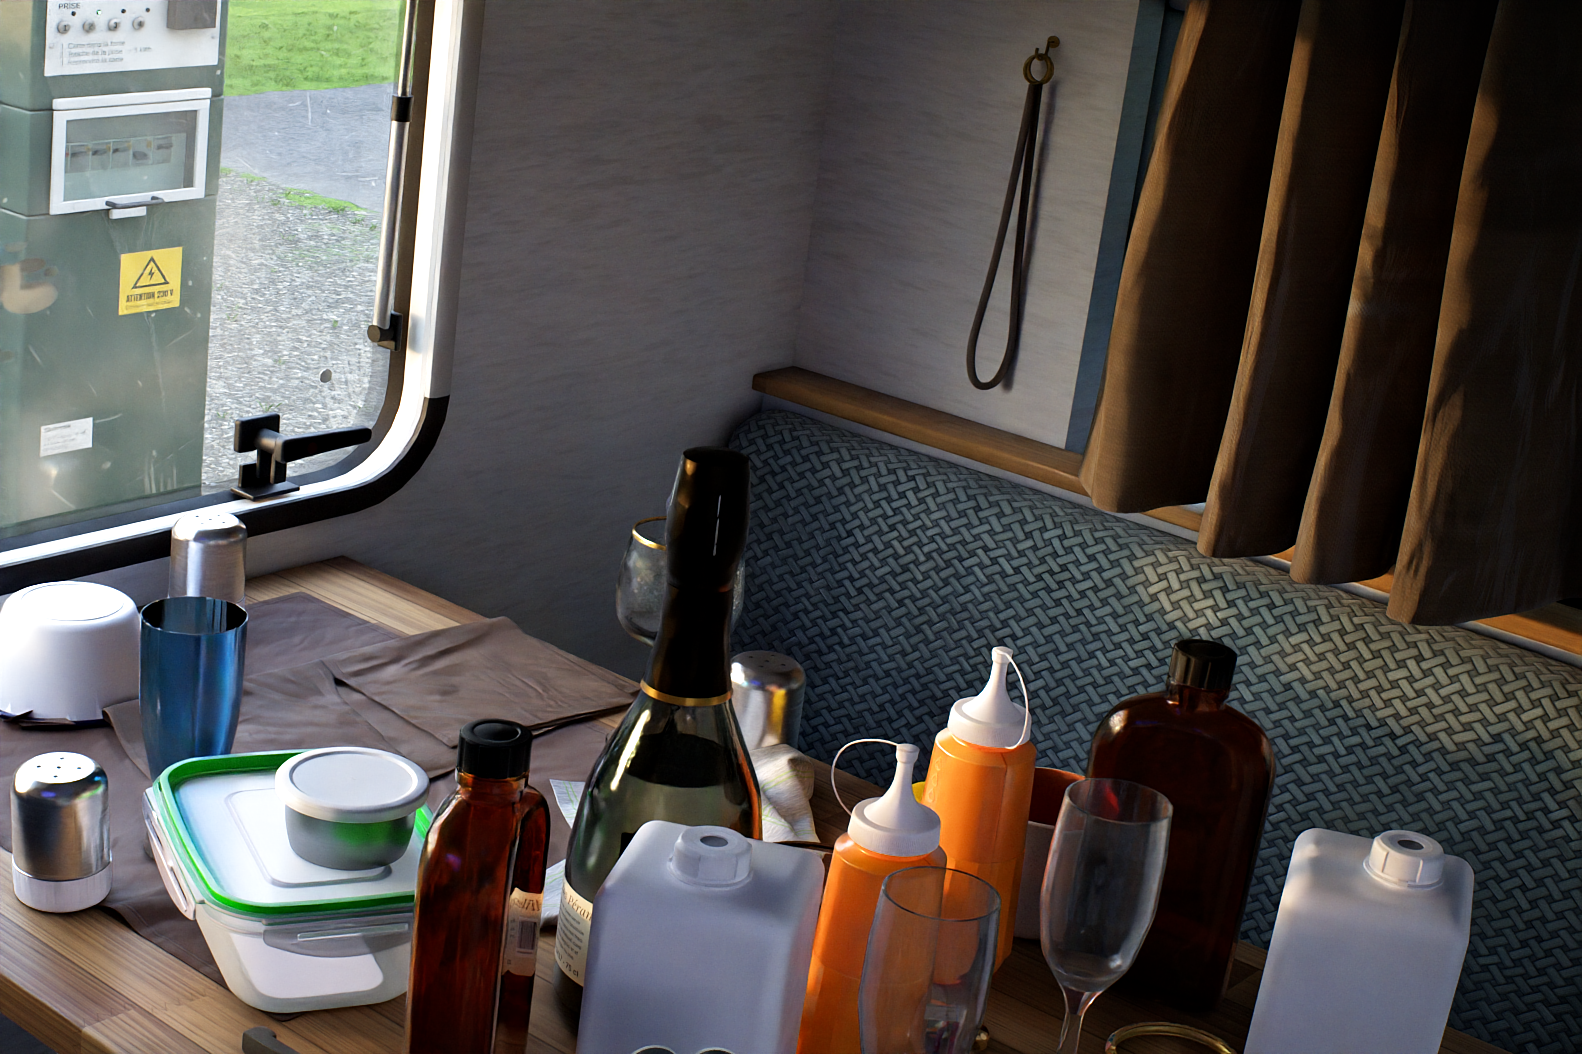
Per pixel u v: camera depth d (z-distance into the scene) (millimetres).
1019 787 1239
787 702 1467
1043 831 1295
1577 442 1614
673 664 1136
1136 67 1894
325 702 1540
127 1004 1179
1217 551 1680
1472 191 1489
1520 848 1640
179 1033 1159
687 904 1031
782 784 1450
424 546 1883
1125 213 1947
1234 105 1663
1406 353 1596
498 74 1790
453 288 1815
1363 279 1573
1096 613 1851
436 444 1859
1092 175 1924
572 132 1867
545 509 1976
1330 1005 1091
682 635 1132
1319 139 1599
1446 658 1675
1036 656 1891
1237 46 1642
